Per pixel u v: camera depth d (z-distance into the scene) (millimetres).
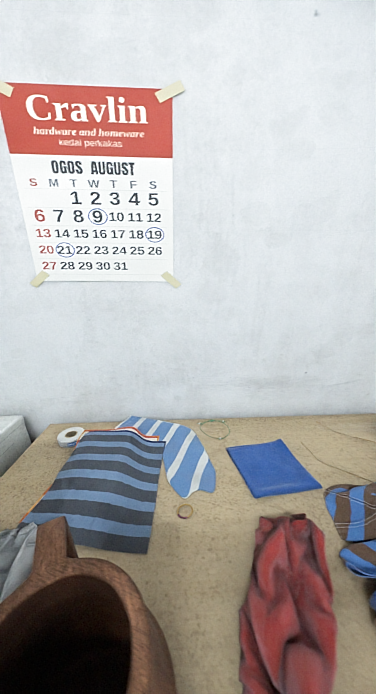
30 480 384
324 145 379
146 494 350
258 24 323
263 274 453
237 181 393
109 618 194
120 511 317
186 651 199
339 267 454
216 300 469
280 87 349
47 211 396
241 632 197
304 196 405
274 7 317
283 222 420
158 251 428
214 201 403
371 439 479
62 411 557
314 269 454
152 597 235
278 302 476
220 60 335
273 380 548
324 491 355
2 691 145
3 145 362
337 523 305
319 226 425
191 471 395
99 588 160
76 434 483
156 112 353
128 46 326
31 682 167
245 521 311
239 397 563
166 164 378
